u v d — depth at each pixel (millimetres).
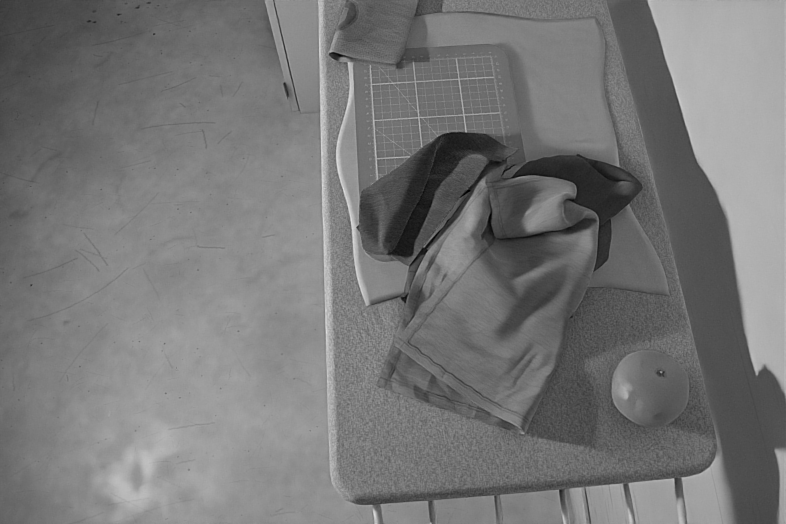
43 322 1591
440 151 752
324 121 781
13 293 1622
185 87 1869
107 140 1800
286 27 1535
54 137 1807
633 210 729
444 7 848
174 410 1504
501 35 828
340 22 820
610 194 712
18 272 1645
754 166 643
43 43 1945
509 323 669
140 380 1533
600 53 816
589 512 1316
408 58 810
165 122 1822
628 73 959
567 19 838
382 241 693
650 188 740
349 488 615
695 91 756
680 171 813
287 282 1628
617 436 631
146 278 1635
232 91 1861
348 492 615
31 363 1549
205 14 1979
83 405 1509
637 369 612
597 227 682
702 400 644
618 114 780
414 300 679
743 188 667
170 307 1605
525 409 631
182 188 1737
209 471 1450
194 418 1497
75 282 1633
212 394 1519
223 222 1696
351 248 713
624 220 722
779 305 615
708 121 731
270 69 1891
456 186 711
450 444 630
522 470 620
